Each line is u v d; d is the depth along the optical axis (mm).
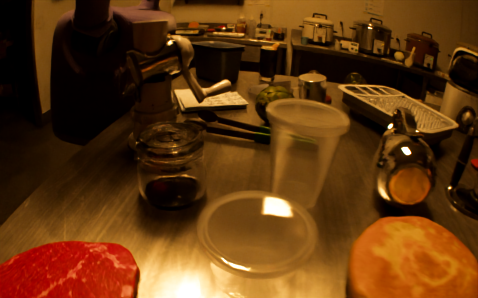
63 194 406
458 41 2239
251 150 580
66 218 358
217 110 774
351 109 832
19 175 1812
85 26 510
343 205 431
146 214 390
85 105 736
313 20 2238
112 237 341
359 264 273
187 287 286
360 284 244
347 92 772
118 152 543
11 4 2796
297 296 281
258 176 497
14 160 2003
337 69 2876
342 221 396
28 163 1986
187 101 782
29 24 2086
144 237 349
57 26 622
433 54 2094
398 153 370
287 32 2785
